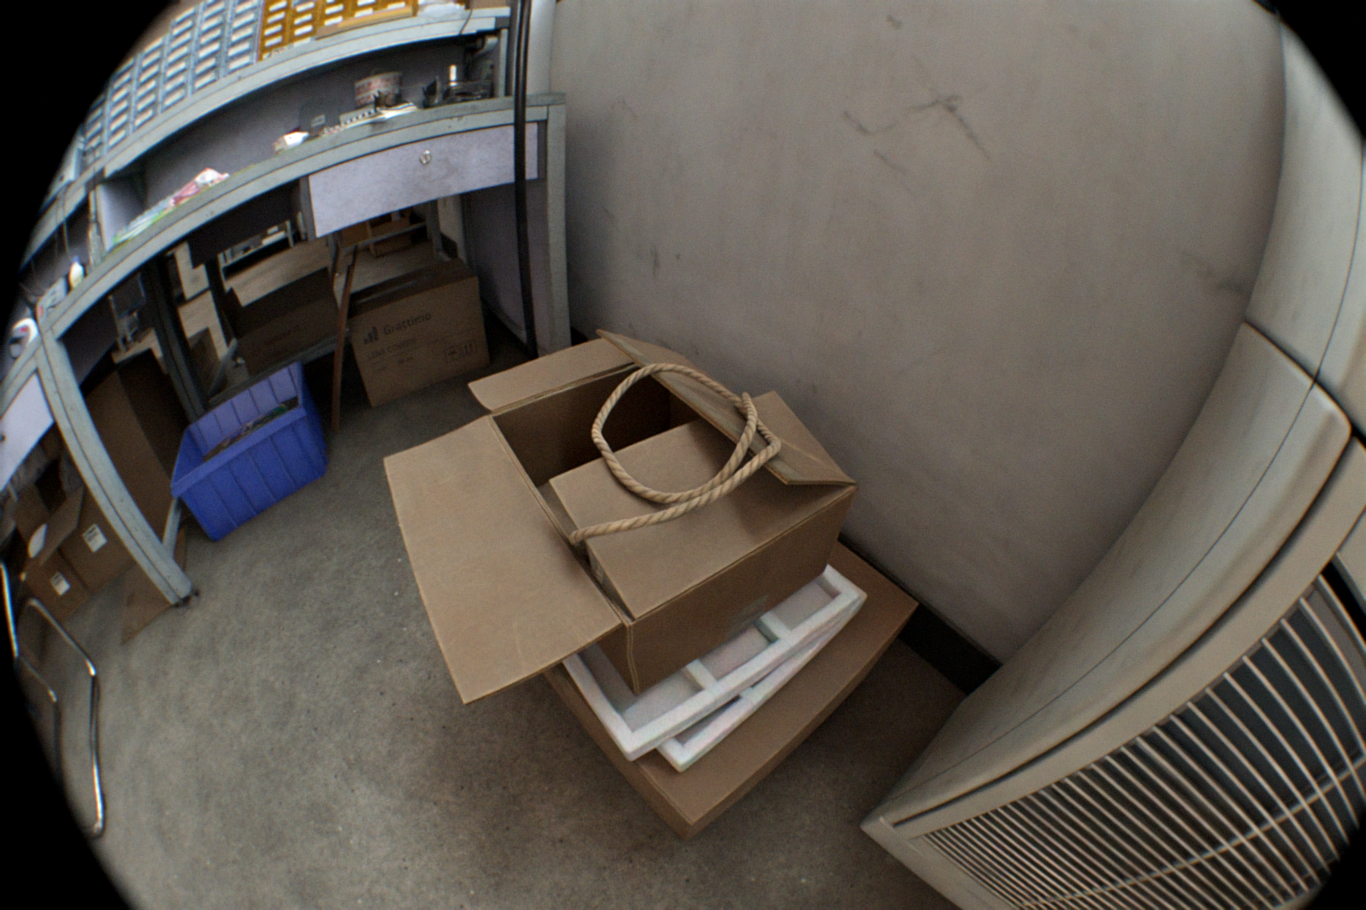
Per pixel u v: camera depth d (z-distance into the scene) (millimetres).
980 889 373
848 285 627
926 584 732
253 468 777
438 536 358
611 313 1164
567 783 578
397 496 381
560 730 641
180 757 331
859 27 393
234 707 480
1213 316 260
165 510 677
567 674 481
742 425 424
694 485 390
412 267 2247
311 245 3310
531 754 603
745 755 433
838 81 466
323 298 1220
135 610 478
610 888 465
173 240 298
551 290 975
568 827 526
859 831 549
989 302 479
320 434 1061
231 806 335
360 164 525
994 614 639
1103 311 370
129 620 447
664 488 381
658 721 390
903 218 513
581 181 1023
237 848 280
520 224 637
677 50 615
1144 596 238
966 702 654
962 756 412
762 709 474
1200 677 149
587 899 446
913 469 672
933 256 508
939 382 582
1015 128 343
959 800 360
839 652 532
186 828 229
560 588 334
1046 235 384
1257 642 124
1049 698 302
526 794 553
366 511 907
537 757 601
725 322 858
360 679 624
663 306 983
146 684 381
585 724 555
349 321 1004
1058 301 409
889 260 559
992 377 518
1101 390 407
